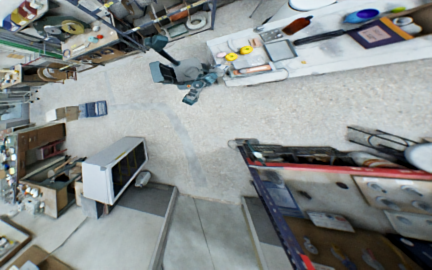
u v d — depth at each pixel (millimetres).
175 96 1986
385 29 635
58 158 2685
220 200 1565
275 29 934
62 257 1154
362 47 752
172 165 1861
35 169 2332
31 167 2447
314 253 796
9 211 1783
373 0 756
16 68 2813
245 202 1398
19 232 1427
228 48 1055
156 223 1325
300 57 861
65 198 1726
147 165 2021
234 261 1434
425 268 697
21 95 3647
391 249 764
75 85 3063
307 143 1324
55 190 1644
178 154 1847
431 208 775
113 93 2526
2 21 1513
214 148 1668
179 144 1861
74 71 3108
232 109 1644
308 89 1376
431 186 785
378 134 1046
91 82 2840
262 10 1658
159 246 1132
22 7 1336
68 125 2965
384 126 1140
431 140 1016
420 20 653
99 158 1552
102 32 1673
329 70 792
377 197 857
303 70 841
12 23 1508
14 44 1797
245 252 1406
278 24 932
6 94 3496
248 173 1489
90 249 1183
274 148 1352
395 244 810
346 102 1252
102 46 1679
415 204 796
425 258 704
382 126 1144
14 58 2518
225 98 1695
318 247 822
